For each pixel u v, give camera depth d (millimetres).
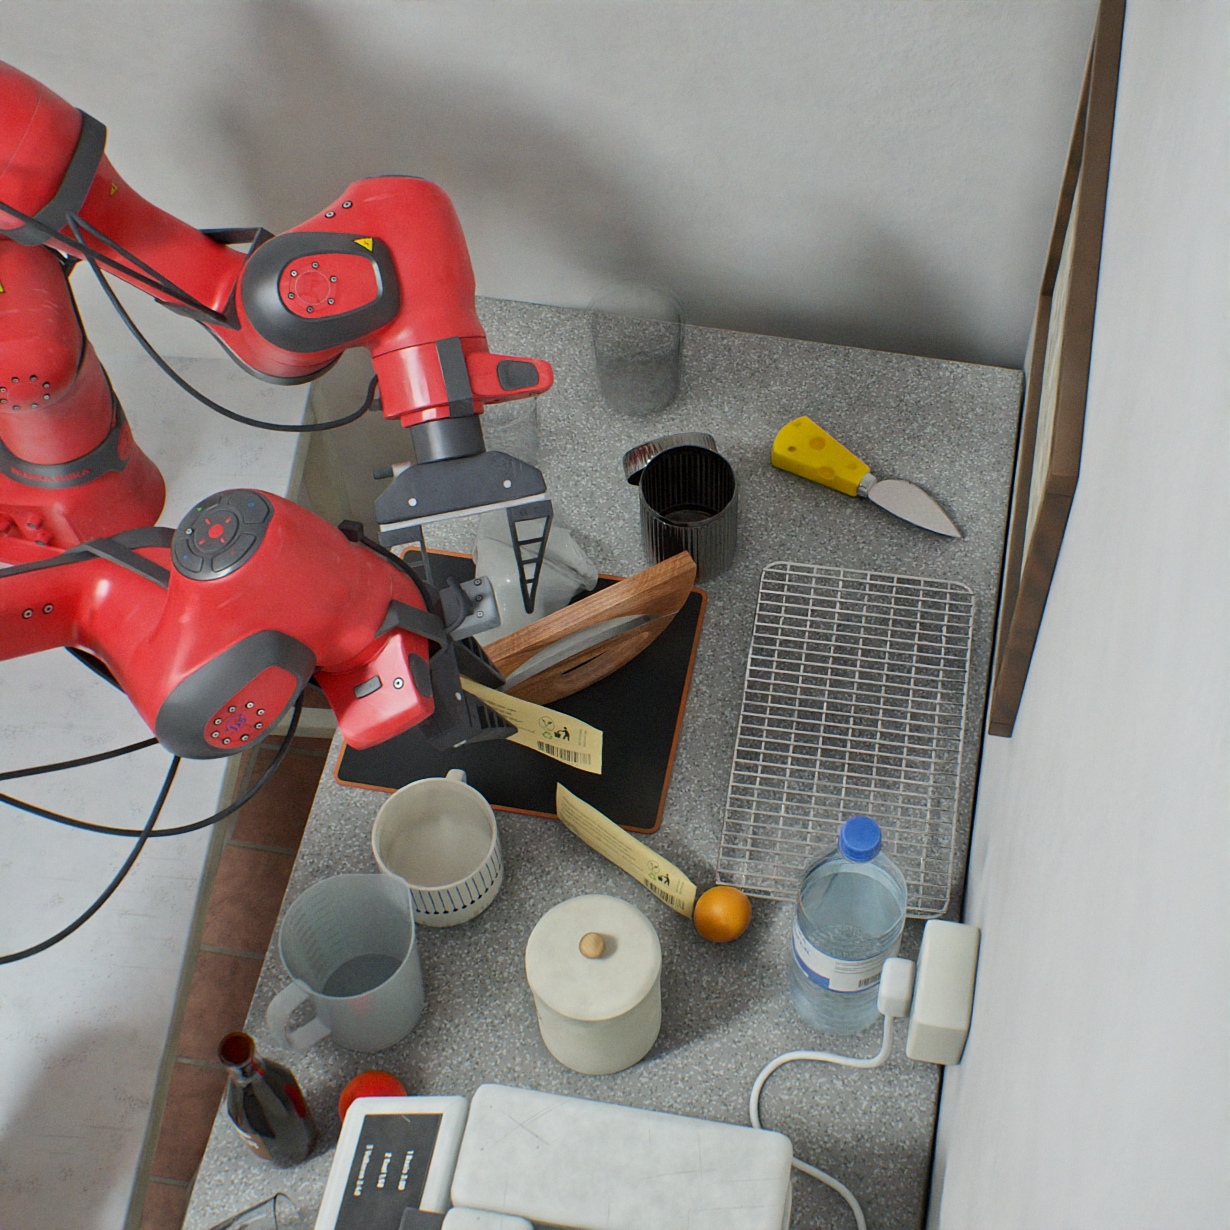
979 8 1943
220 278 1609
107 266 1574
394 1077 1746
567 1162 1430
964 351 2361
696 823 1911
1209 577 669
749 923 1859
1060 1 1920
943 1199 1547
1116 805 829
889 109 2069
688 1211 1413
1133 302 1086
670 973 1833
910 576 2038
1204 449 727
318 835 1903
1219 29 876
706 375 2191
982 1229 1163
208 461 2133
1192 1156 545
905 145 2107
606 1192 1419
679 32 2032
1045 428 1577
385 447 2725
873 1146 1751
